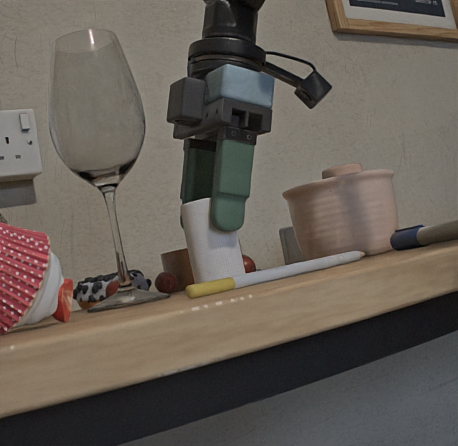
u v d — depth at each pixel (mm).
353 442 1170
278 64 1209
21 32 956
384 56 1369
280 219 1157
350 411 1177
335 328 406
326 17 1296
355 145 1281
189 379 348
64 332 302
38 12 974
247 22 625
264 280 487
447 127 1445
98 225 978
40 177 941
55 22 987
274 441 1082
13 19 951
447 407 1315
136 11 1067
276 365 379
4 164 873
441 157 1417
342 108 1278
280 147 1181
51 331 339
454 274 427
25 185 927
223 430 1035
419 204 1354
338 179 662
